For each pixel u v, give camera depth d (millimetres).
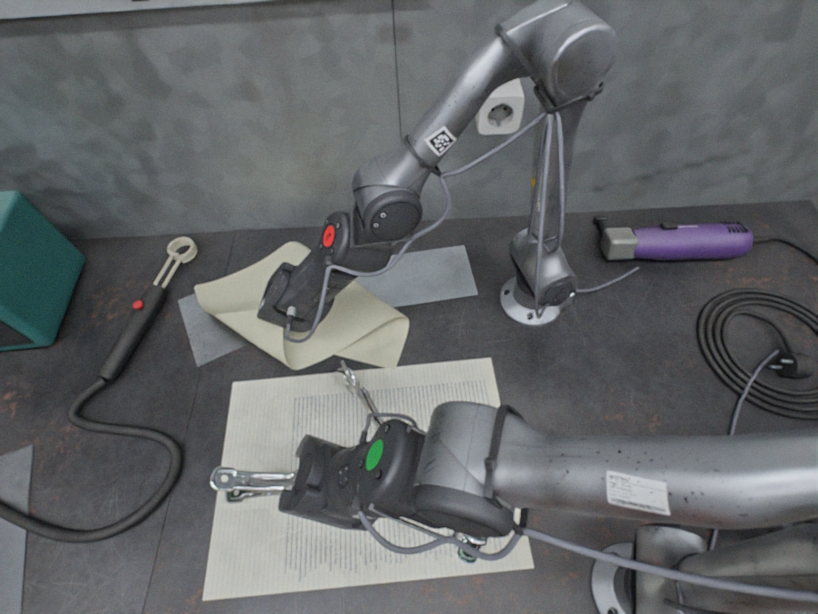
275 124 731
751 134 772
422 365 742
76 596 585
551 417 684
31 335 750
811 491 179
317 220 914
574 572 573
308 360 756
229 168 801
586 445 240
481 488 264
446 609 558
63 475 671
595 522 603
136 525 628
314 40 626
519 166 815
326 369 747
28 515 642
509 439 268
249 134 745
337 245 511
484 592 566
